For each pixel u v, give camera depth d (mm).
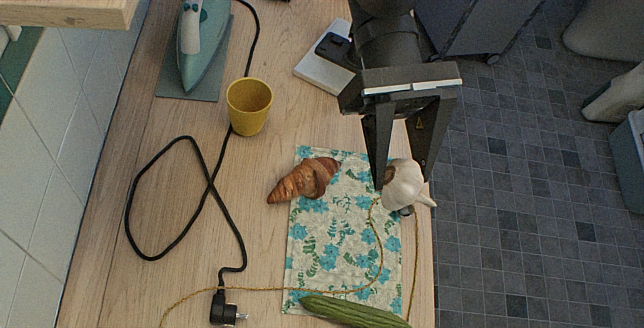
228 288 694
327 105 862
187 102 854
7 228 515
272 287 719
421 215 782
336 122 848
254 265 738
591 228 1803
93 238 746
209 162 806
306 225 762
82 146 719
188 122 836
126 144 815
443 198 1825
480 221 1792
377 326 674
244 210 773
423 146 422
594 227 1807
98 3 256
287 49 914
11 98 479
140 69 882
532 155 1928
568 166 1917
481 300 1669
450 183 1853
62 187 663
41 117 560
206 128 832
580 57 2178
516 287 1693
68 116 645
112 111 844
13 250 537
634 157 1808
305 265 736
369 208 776
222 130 832
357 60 849
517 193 1852
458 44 1941
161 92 856
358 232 761
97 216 761
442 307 1654
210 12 842
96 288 715
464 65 2110
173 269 731
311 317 710
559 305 1671
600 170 1916
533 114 2017
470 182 1859
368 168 808
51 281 666
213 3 851
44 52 536
